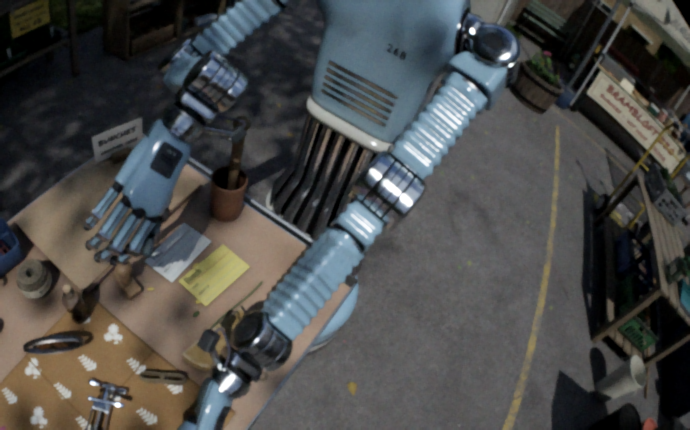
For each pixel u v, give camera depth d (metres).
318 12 3.525
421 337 1.626
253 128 2.161
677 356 1.755
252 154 2.034
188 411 0.615
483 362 1.616
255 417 0.637
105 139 0.809
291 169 0.969
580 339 1.831
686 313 1.332
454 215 2.128
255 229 0.866
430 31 0.548
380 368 1.504
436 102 0.554
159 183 0.497
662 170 1.939
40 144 1.769
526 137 3.033
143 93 2.166
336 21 0.631
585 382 1.665
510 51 0.508
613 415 1.351
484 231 2.118
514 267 2.014
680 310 1.328
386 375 1.491
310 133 0.852
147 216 0.502
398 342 1.589
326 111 0.803
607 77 3.443
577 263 2.208
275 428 1.286
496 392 1.538
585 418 1.534
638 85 4.608
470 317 1.744
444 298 1.774
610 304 1.865
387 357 1.538
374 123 0.755
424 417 1.415
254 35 2.890
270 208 1.057
